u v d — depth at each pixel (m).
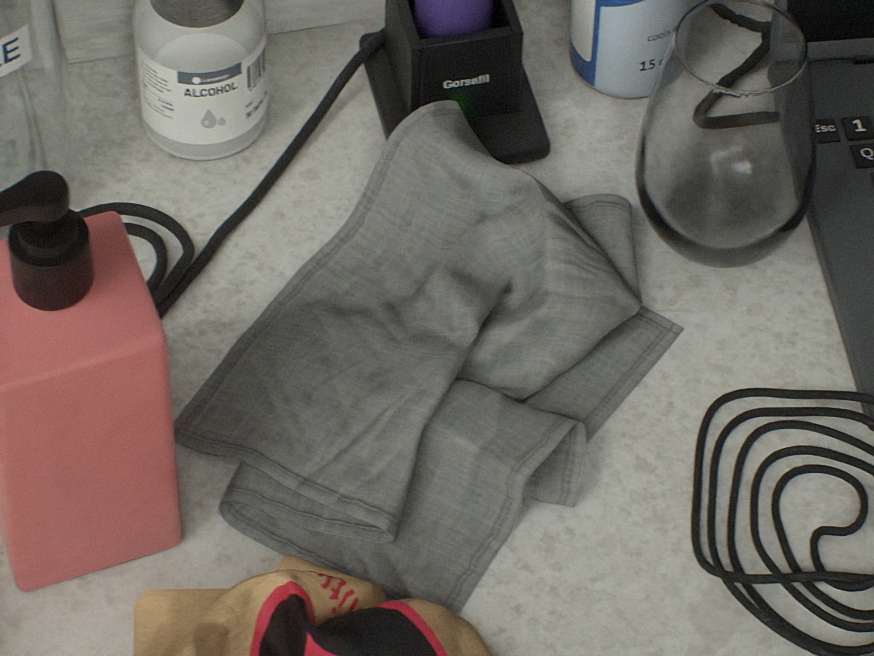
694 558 1.151
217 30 1.260
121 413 1.075
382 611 1.046
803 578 1.132
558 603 1.133
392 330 1.222
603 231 1.257
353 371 1.195
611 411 1.204
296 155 1.313
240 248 1.270
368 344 1.210
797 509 1.170
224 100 1.280
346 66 1.331
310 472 1.163
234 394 1.202
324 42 1.369
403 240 1.266
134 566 1.142
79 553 1.124
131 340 1.056
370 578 1.137
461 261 1.234
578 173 1.308
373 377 1.191
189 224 1.280
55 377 1.047
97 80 1.346
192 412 1.198
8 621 1.121
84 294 1.058
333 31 1.375
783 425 1.198
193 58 1.260
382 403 1.177
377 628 1.041
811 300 1.254
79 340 1.053
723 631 1.125
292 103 1.338
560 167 1.311
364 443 1.168
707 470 1.184
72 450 1.079
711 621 1.128
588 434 1.195
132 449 1.093
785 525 1.164
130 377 1.063
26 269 1.041
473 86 1.296
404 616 1.045
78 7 1.330
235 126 1.295
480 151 1.265
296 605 1.039
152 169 1.304
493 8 1.316
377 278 1.256
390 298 1.247
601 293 1.209
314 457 1.169
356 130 1.326
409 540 1.152
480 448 1.154
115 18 1.340
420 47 1.271
